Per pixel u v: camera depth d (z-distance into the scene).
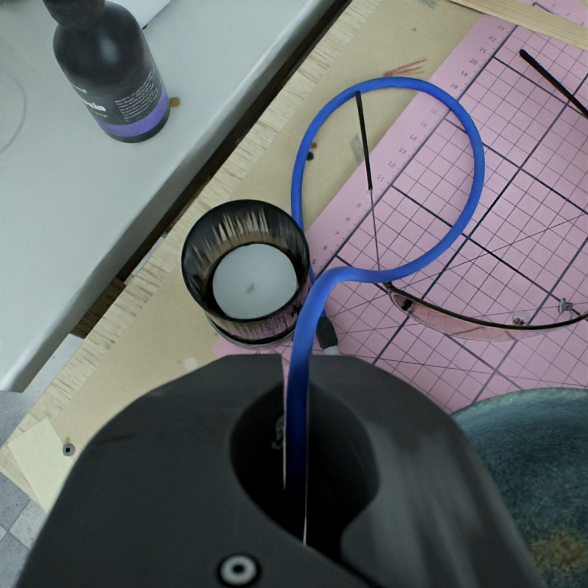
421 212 0.311
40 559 0.070
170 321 0.303
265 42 0.339
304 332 0.159
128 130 0.309
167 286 0.307
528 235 0.308
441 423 0.102
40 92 0.335
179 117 0.330
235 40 0.340
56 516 0.078
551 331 0.276
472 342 0.295
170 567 0.070
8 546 1.106
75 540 0.073
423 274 0.304
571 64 0.330
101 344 0.301
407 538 0.075
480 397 0.289
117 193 0.320
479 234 0.308
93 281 0.319
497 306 0.299
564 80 0.328
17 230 0.316
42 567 0.069
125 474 0.086
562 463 0.248
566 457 0.245
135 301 0.306
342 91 0.331
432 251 0.290
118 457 0.090
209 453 0.092
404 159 0.318
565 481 0.250
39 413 0.294
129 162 0.324
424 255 0.288
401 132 0.322
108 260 0.320
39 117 0.331
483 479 0.086
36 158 0.325
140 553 0.072
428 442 0.096
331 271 0.192
